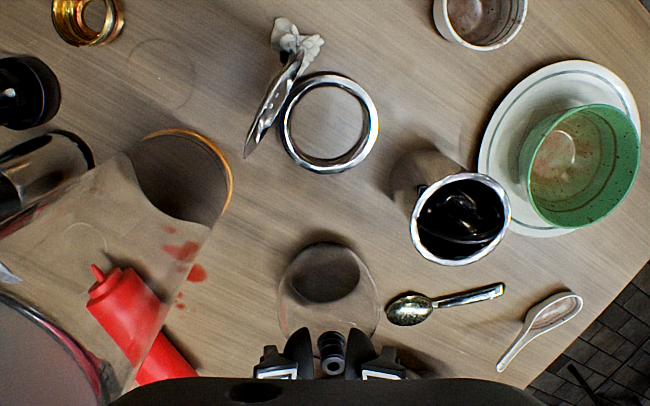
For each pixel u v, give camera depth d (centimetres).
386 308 41.9
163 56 31.2
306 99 33.0
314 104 33.1
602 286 42.0
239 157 34.8
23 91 27.9
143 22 30.0
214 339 42.9
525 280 41.1
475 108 33.7
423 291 41.2
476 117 34.0
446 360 45.3
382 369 15.2
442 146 34.9
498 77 32.6
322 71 32.1
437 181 25.6
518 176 33.0
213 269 39.3
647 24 30.7
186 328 42.2
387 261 39.5
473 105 33.5
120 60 31.1
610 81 31.1
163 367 38.3
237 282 40.0
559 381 154.1
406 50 31.6
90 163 33.6
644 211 38.3
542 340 44.8
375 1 30.1
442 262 28.1
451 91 33.0
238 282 40.0
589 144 33.2
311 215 37.3
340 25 30.7
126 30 30.2
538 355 45.8
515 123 33.5
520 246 39.4
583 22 30.8
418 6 30.3
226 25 30.4
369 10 30.3
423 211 36.9
